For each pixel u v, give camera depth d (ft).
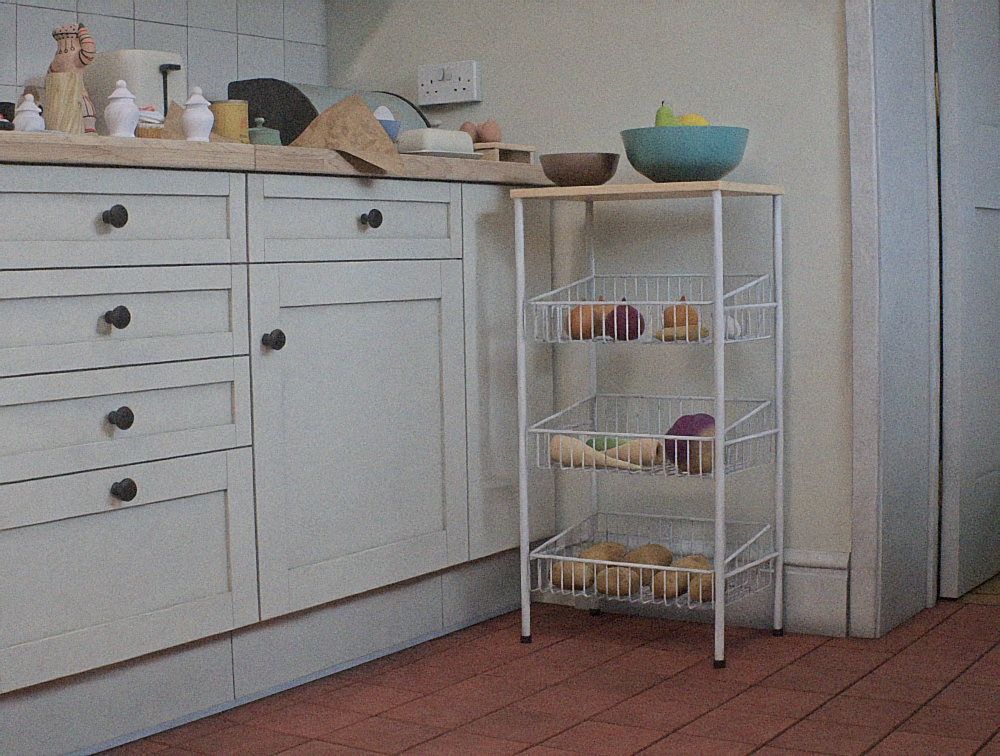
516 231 9.553
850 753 7.285
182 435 7.711
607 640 9.735
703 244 10.032
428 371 9.474
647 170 9.245
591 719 8.038
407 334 9.290
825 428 9.648
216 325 7.935
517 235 9.551
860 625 9.543
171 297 7.662
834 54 9.437
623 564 9.295
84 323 7.188
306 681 8.853
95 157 7.093
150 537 7.570
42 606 6.993
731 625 10.021
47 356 6.971
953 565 10.431
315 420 8.605
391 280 9.107
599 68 10.362
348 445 8.850
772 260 9.772
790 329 9.736
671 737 7.673
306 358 8.531
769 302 9.572
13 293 6.795
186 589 7.783
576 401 10.636
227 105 9.122
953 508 10.410
